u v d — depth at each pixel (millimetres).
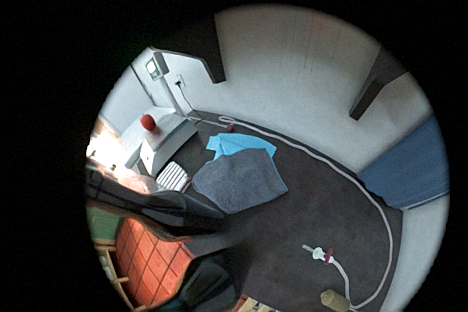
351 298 171
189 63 237
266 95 298
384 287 159
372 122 181
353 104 174
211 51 162
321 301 173
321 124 291
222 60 215
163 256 802
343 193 312
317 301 182
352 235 256
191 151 380
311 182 326
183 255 846
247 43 148
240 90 317
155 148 267
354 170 346
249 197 273
